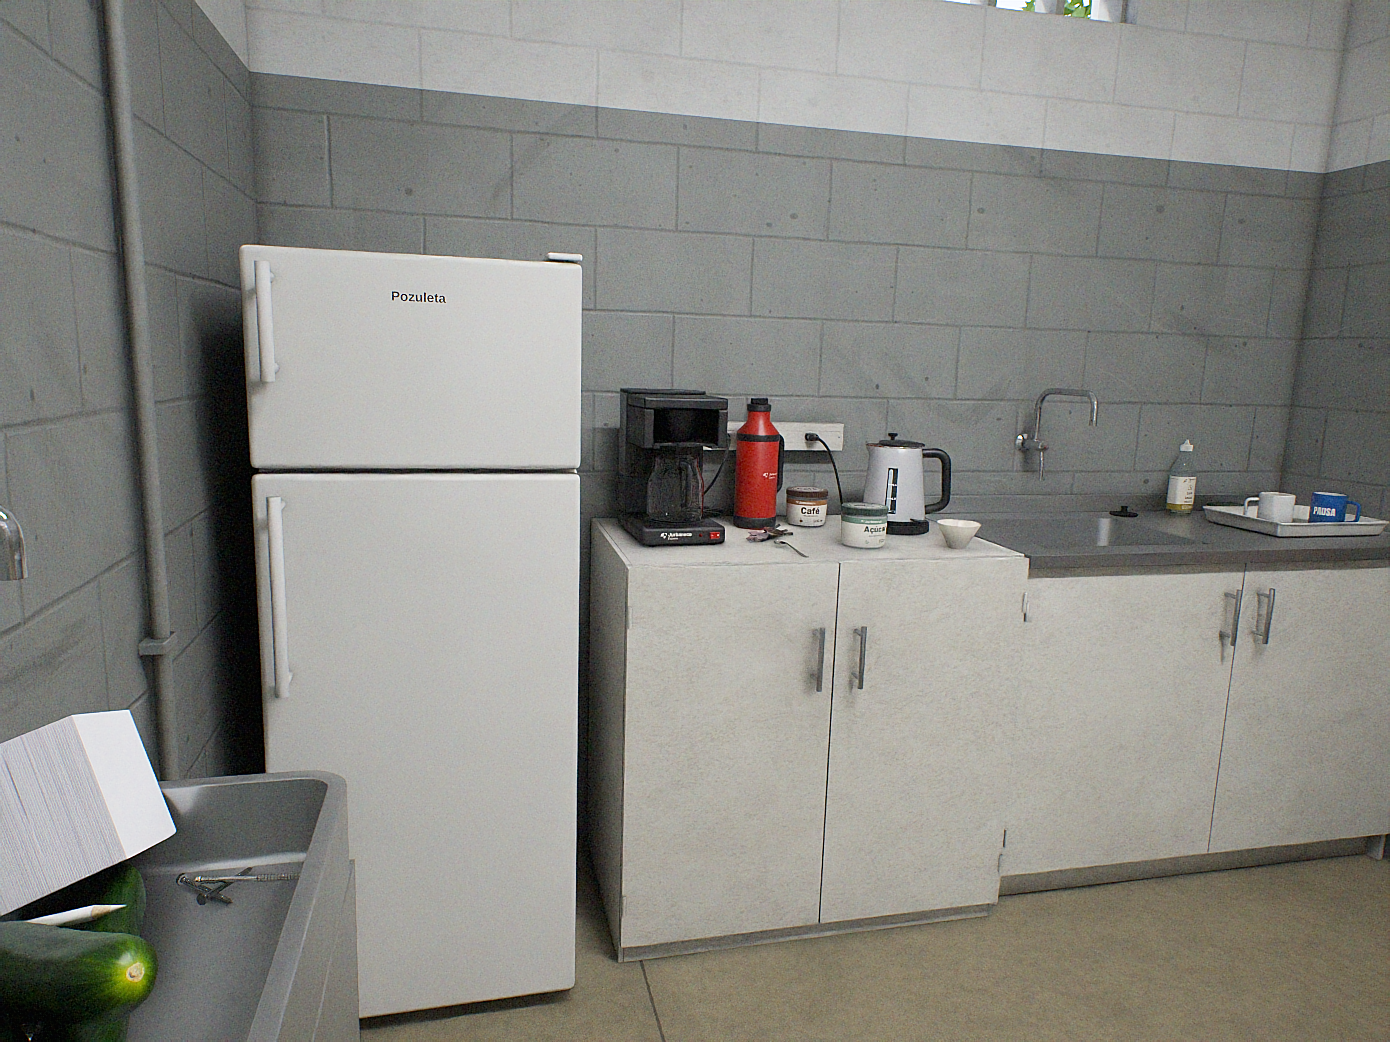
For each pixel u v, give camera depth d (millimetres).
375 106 2067
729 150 2270
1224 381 2729
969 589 2000
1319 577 2268
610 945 2035
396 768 1667
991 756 2088
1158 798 2268
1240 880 2383
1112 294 2591
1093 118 2485
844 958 2016
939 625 1997
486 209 2159
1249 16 2543
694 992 1894
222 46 1776
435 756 1680
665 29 2186
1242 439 2779
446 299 1550
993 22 2373
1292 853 2479
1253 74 2576
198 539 1569
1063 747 2175
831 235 2368
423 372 1561
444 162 2121
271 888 597
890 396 2484
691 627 1861
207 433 1631
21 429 955
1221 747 2289
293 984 428
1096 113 2485
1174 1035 1821
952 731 2051
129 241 1207
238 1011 487
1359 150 2583
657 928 1960
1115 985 1961
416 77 2077
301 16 2004
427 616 1633
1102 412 2649
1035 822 2192
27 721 962
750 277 2336
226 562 1748
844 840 2033
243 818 621
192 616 1531
